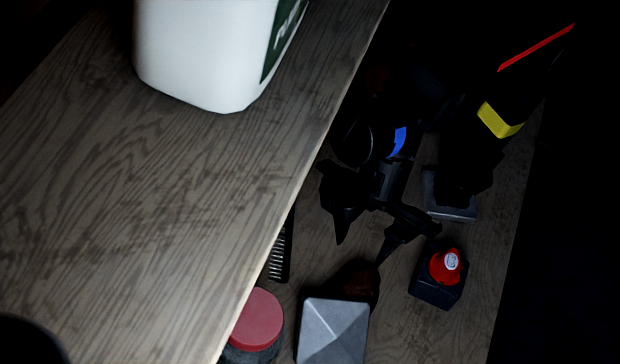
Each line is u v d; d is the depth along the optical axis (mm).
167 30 503
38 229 478
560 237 2323
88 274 468
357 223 1142
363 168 836
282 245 1091
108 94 552
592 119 2666
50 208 488
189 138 545
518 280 2195
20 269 460
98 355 440
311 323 965
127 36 589
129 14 603
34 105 532
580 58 892
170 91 551
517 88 970
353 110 754
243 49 503
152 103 556
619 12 845
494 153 1059
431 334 1060
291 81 600
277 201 530
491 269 1147
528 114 1008
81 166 512
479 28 789
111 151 524
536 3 815
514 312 2128
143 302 465
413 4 1297
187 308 469
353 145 764
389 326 1053
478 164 1048
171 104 560
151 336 454
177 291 474
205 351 456
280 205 529
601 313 2192
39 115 528
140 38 523
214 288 481
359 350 979
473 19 1485
